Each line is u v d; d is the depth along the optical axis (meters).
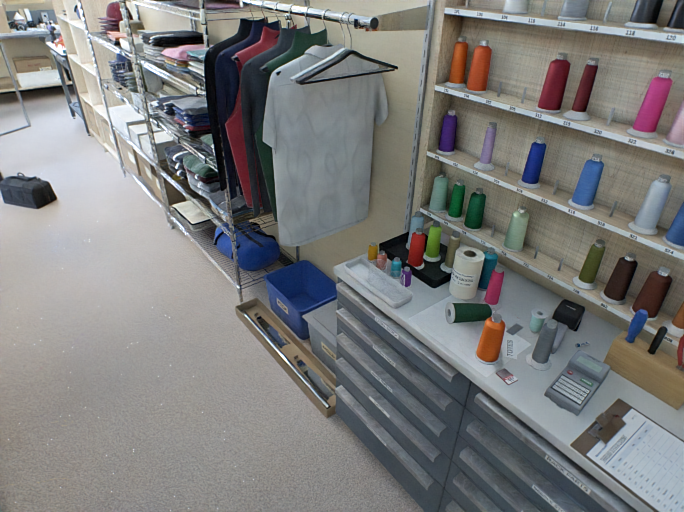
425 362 1.416
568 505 1.111
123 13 2.833
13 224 3.636
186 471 1.937
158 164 3.329
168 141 3.435
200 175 2.785
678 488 0.976
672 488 0.976
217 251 3.095
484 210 1.650
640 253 1.269
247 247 2.855
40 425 2.109
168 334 2.628
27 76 6.409
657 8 1.013
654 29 1.025
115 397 2.250
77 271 3.123
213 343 2.575
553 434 1.085
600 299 1.312
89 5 3.836
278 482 1.905
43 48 6.912
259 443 2.055
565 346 1.333
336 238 2.557
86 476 1.909
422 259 1.634
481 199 1.565
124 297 2.900
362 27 1.418
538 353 1.243
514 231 1.482
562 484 1.127
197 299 2.899
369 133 1.868
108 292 2.939
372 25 1.372
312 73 1.438
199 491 1.866
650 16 1.020
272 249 2.908
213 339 2.602
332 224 1.967
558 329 1.320
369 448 1.935
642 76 1.129
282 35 1.678
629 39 1.126
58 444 2.030
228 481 1.904
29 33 6.136
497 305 1.466
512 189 1.418
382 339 1.572
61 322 2.694
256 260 2.850
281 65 1.598
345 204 1.962
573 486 1.101
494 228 1.576
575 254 1.425
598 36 1.177
